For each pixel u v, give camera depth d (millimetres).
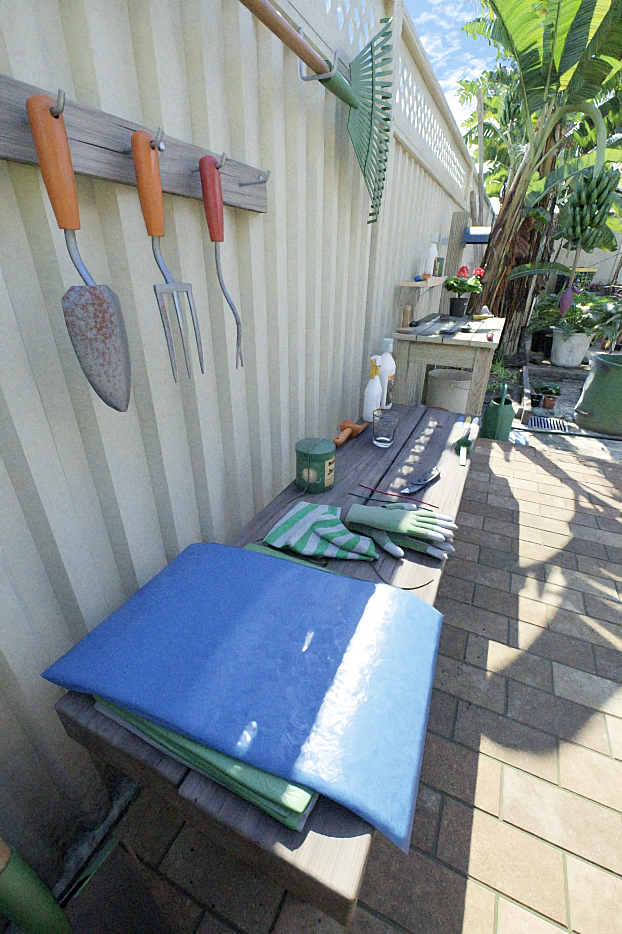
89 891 515
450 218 2799
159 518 773
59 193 414
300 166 926
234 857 738
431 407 1919
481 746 921
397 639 561
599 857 746
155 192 515
